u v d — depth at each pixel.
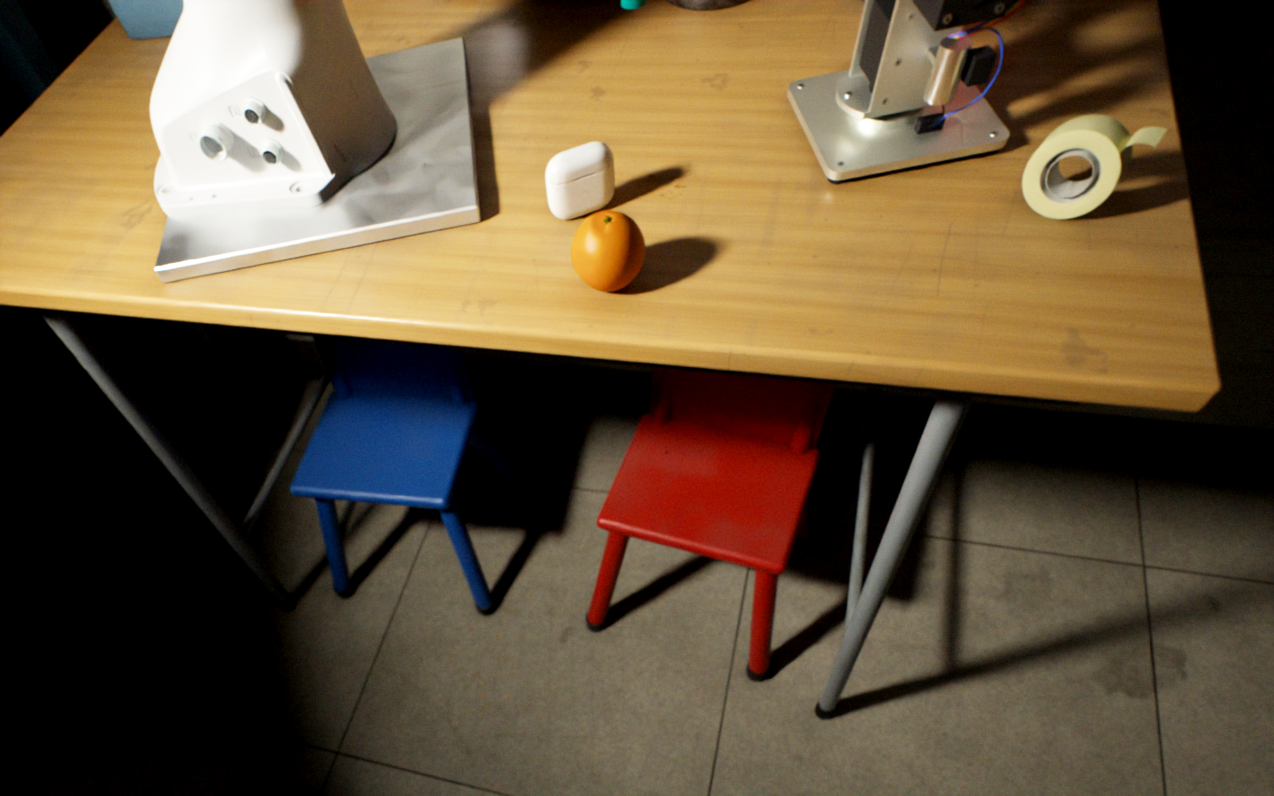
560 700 1.154
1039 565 1.144
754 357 0.476
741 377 0.923
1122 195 0.488
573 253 0.495
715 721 1.102
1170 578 1.104
